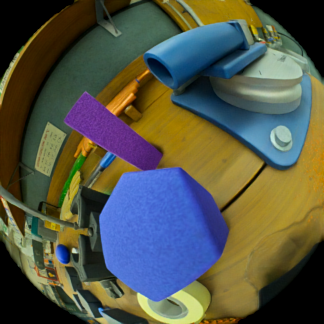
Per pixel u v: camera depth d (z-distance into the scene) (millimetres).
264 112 61
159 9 130
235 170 72
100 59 222
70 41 109
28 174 254
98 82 271
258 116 64
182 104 128
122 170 155
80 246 58
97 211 95
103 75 264
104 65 242
